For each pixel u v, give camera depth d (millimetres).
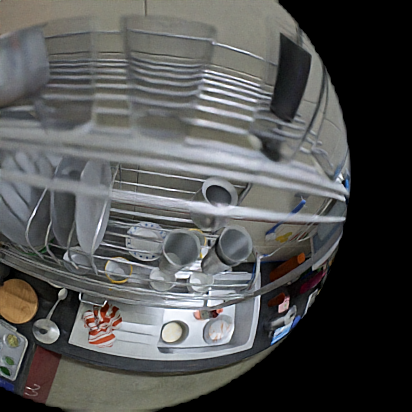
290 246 615
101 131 157
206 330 717
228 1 171
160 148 80
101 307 677
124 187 565
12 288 741
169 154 80
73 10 251
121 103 375
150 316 687
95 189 115
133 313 703
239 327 635
